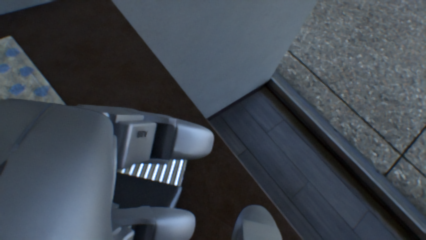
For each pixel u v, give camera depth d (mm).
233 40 760
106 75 288
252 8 684
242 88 1208
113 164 58
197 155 137
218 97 1087
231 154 263
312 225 1071
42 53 289
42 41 298
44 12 323
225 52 789
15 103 60
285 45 1112
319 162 1237
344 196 1165
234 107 1325
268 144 1242
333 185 1185
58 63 286
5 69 266
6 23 303
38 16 318
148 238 127
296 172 1188
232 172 253
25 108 57
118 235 110
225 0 579
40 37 301
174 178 227
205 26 610
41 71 277
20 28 303
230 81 1025
